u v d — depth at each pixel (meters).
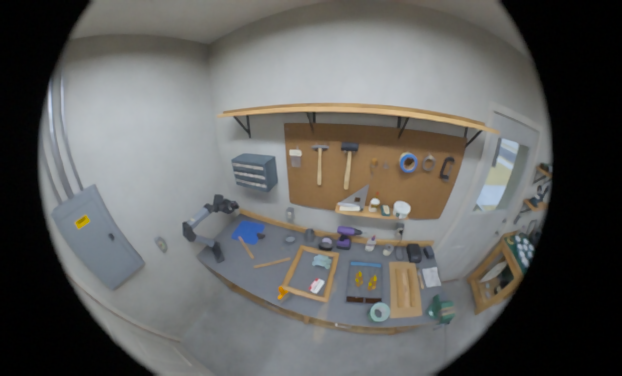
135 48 0.395
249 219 1.375
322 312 0.548
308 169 0.971
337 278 0.762
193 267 0.931
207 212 0.861
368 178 0.836
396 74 0.594
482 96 0.364
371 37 0.566
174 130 0.838
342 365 0.390
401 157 0.689
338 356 0.496
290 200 1.127
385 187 0.810
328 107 0.603
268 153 1.076
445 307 0.243
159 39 0.524
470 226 0.592
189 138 0.972
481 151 0.461
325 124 0.826
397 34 0.499
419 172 0.692
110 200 0.390
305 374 0.342
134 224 0.526
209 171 1.193
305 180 1.010
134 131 0.550
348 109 0.574
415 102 0.603
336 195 0.960
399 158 0.711
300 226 1.204
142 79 0.524
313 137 0.881
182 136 0.909
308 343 0.676
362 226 0.996
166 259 0.702
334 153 0.867
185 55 0.768
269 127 0.997
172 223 0.820
